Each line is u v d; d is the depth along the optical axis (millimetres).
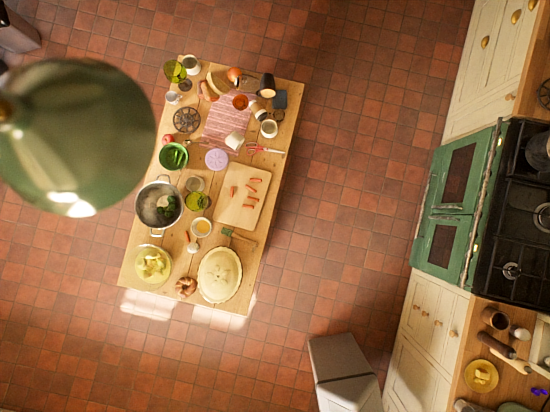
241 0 2494
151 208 1487
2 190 2431
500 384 1481
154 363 2376
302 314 2391
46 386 2370
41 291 2399
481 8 2263
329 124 2452
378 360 2377
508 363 1485
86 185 540
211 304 1506
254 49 2477
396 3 2493
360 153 2443
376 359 2377
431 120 2453
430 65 2472
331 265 2407
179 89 1550
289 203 2427
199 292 1509
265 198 1528
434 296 1914
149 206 1482
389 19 2487
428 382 1773
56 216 2423
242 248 1518
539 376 1483
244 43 2479
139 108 583
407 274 2404
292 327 2387
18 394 2368
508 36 1853
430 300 1947
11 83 499
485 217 1576
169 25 2485
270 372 2373
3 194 2430
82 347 2381
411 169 2437
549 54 1547
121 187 583
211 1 2494
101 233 2417
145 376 2372
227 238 1520
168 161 1492
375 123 2453
